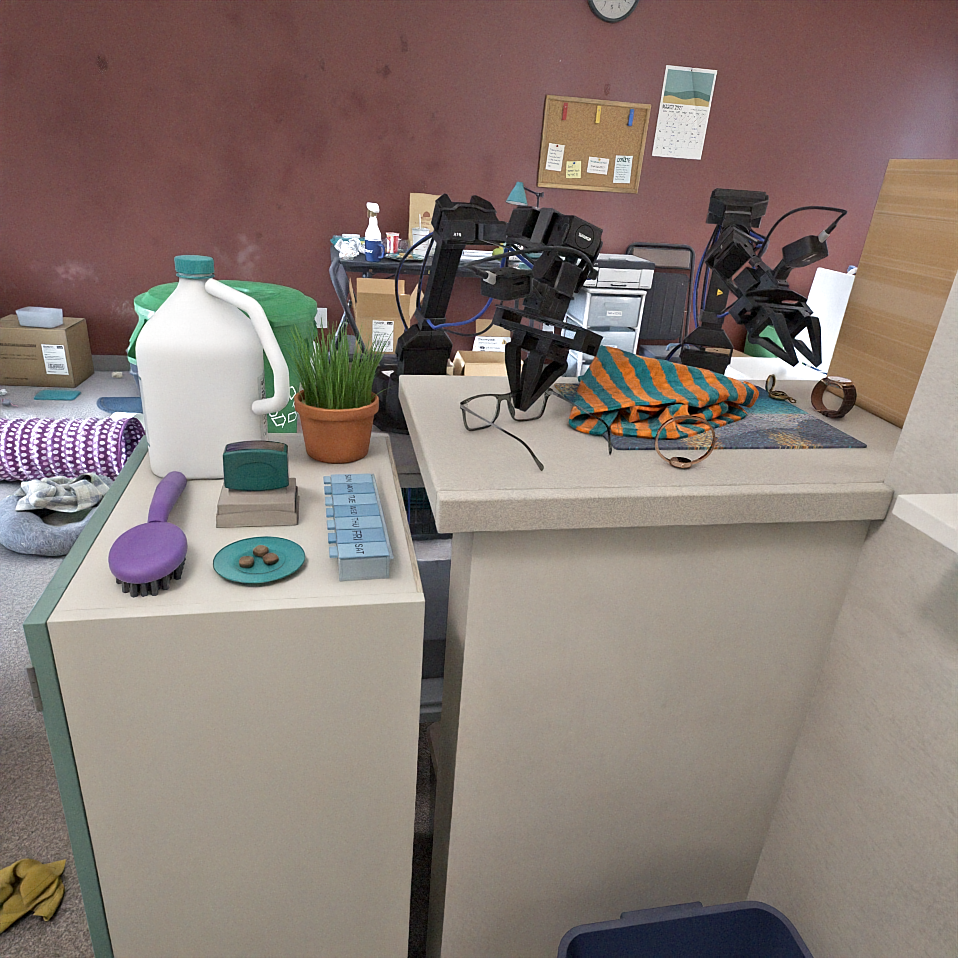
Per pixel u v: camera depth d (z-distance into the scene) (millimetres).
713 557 787
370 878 835
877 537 799
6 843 1325
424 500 2636
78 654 639
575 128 3889
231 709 697
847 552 822
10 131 3423
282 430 2469
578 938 854
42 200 3561
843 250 4510
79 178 3552
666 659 837
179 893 784
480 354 3955
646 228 4205
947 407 708
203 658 666
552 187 3987
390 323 2902
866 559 816
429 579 1642
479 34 3627
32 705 1637
